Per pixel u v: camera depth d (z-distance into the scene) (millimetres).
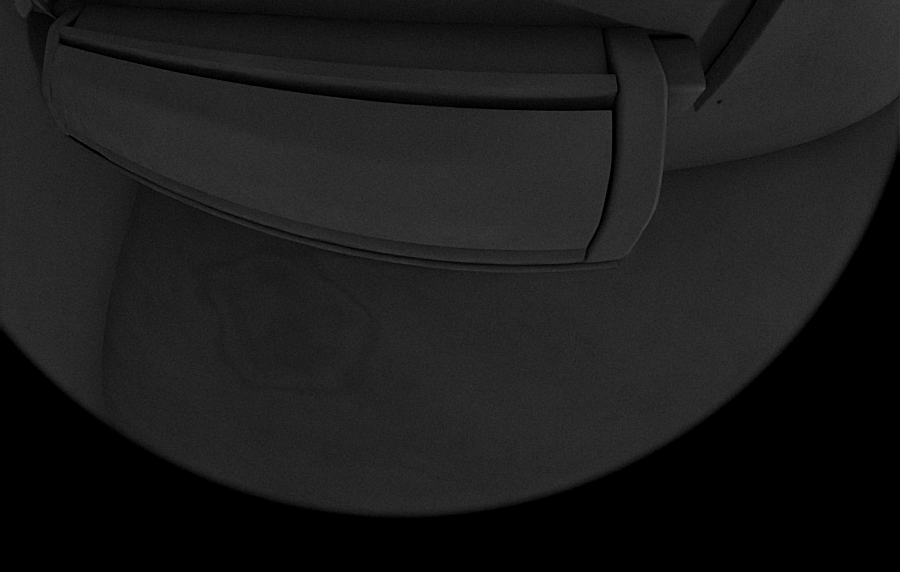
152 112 335
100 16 447
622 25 318
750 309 304
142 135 337
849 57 228
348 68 318
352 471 248
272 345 488
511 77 290
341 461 273
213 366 436
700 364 270
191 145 321
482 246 273
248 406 371
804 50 244
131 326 471
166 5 425
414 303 543
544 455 230
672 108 301
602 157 248
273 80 331
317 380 435
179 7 422
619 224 239
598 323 443
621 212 236
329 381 434
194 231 665
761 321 255
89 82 368
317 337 504
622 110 259
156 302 532
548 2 314
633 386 308
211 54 348
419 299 548
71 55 396
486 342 468
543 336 454
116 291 532
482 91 289
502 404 363
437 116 289
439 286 561
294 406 385
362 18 373
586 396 330
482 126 279
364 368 454
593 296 485
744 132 462
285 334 508
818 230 319
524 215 254
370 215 281
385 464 269
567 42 320
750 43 260
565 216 246
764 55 264
